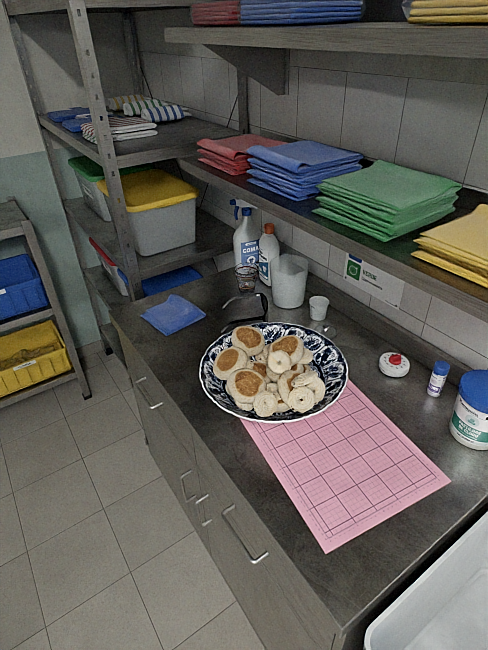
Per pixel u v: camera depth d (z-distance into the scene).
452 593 0.933
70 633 1.403
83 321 2.441
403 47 0.564
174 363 1.137
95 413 2.188
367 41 0.605
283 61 1.157
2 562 1.595
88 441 2.043
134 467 1.917
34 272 1.935
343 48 0.643
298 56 1.119
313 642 0.823
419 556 0.718
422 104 0.882
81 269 2.223
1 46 1.662
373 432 0.929
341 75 1.027
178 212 1.862
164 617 1.433
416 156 0.936
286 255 1.489
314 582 0.690
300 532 0.757
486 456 0.874
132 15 1.801
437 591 0.820
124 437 2.058
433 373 0.986
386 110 0.958
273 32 0.752
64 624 1.425
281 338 1.039
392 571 0.700
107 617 1.438
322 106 1.112
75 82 1.859
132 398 2.267
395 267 0.708
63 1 1.030
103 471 1.905
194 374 1.100
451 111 0.838
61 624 1.425
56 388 2.345
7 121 1.788
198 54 1.505
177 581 1.524
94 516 1.733
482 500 0.800
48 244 2.124
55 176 1.960
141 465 1.925
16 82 1.742
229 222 1.748
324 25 0.779
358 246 0.763
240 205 1.369
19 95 1.769
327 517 0.775
